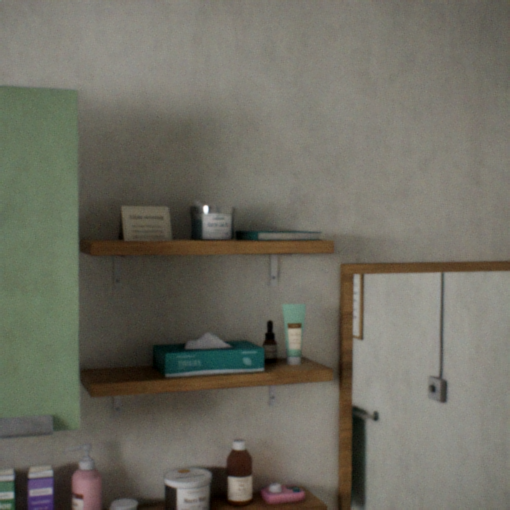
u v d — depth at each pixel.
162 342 1.810
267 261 1.885
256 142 1.862
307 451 1.943
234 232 1.855
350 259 1.957
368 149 1.959
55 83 1.706
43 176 1.397
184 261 1.819
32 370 1.407
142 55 1.765
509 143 2.094
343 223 1.946
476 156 2.063
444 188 2.036
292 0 1.875
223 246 1.677
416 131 2.001
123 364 1.783
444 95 2.023
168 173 1.797
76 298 1.426
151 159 1.782
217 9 1.816
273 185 1.881
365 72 1.947
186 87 1.801
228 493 1.804
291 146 1.892
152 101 1.777
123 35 1.749
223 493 1.876
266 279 1.887
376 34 1.952
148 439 1.810
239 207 1.856
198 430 1.849
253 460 1.897
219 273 1.848
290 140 1.890
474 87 2.051
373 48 1.951
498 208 2.092
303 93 1.895
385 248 1.988
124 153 1.762
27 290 1.397
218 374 1.702
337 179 1.935
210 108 1.822
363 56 1.943
